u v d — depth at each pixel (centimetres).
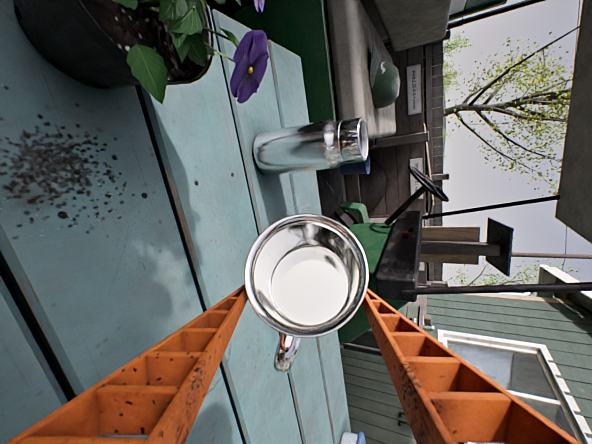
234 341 40.8
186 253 34.3
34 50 20.4
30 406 20.0
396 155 389.2
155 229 29.3
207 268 36.0
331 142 39.2
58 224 21.6
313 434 67.3
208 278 36.1
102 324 24.4
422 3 115.1
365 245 169.3
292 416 57.3
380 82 111.4
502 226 200.5
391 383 220.3
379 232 188.2
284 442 54.1
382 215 426.0
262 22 102.9
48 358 22.8
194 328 10.9
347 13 91.0
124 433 7.7
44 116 20.9
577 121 148.4
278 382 52.3
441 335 341.6
